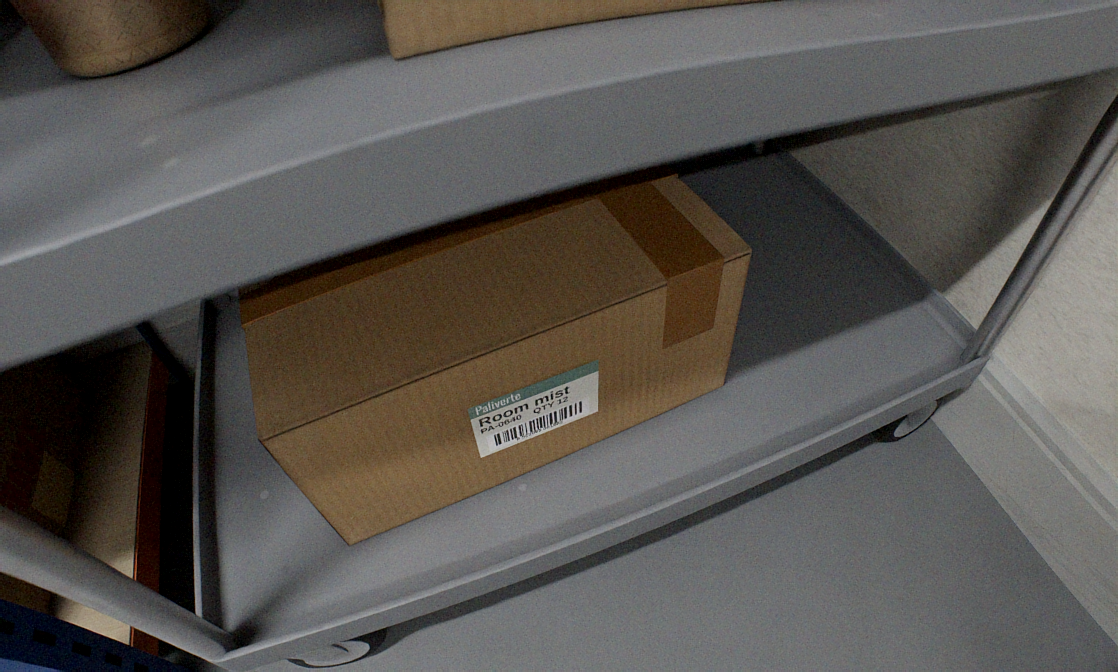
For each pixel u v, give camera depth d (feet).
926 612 1.813
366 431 1.278
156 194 0.685
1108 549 1.628
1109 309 1.482
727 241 1.455
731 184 2.536
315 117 0.775
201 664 1.792
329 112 0.781
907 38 0.733
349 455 1.305
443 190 0.659
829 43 0.701
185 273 0.598
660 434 1.762
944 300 1.957
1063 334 1.650
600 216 1.533
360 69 0.869
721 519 2.095
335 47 0.943
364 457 1.333
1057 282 1.621
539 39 0.895
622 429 1.761
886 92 0.793
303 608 1.454
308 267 1.467
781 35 0.886
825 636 1.799
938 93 0.831
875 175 2.257
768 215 2.392
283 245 0.627
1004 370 1.897
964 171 1.833
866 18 0.946
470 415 1.395
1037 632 1.727
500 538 1.576
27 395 1.793
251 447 1.784
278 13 1.113
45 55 1.110
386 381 1.226
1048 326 1.696
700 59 0.666
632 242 1.463
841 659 1.746
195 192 0.547
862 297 2.079
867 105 0.799
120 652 1.464
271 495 1.673
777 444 1.718
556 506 1.630
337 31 0.996
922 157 1.991
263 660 1.370
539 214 1.549
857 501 2.100
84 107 0.901
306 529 1.602
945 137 1.860
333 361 1.267
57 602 1.613
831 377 1.861
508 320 1.319
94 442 2.008
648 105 0.677
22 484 1.650
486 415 1.422
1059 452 1.731
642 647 1.823
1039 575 1.847
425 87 0.806
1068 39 0.848
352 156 0.588
